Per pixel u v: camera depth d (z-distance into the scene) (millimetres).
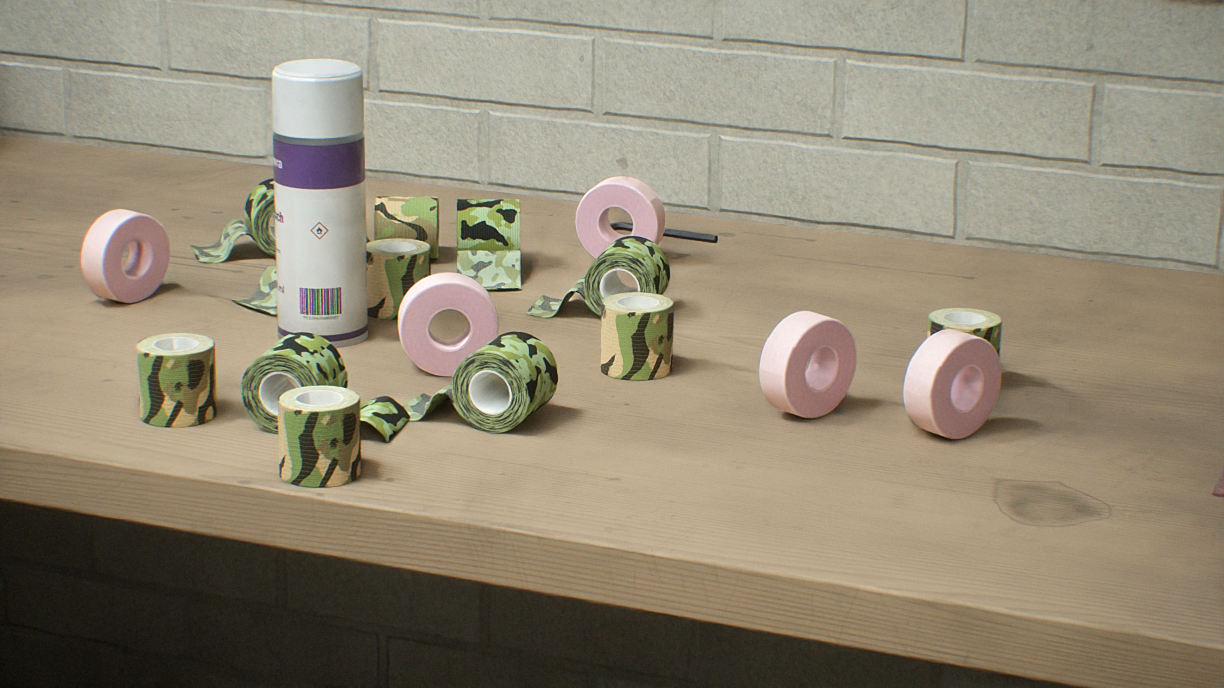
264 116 2423
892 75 2181
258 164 2432
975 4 2138
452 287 1812
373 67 2366
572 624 2445
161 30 2440
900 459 1682
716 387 1818
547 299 2014
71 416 1739
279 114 1851
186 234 2189
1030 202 2165
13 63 2514
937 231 2203
